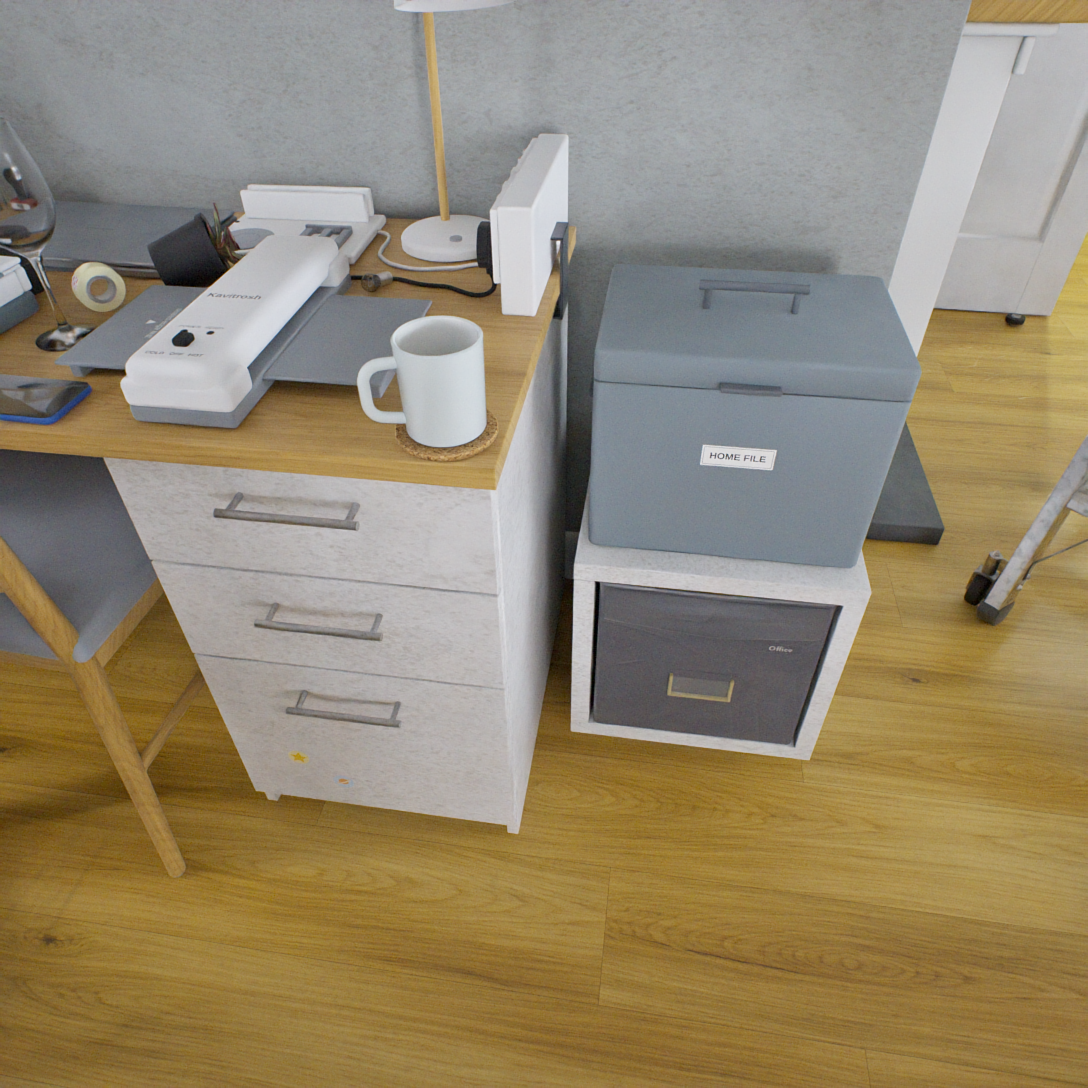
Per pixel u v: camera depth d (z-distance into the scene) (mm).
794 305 979
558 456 1317
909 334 1460
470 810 1176
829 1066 997
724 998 1057
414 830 1244
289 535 852
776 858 1203
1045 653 1504
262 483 808
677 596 1097
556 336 1146
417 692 1003
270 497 819
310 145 1183
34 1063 1009
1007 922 1128
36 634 941
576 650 1206
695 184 1137
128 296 1006
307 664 999
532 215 868
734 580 1064
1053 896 1156
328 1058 1010
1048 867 1189
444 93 1108
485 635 911
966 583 1650
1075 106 2196
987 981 1070
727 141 1094
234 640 990
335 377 795
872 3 969
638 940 1115
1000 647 1517
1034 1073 989
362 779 1165
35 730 1396
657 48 1034
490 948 1109
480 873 1191
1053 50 2125
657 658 1189
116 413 793
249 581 911
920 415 2142
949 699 1425
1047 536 1438
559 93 1086
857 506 1003
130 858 1215
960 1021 1034
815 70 1024
